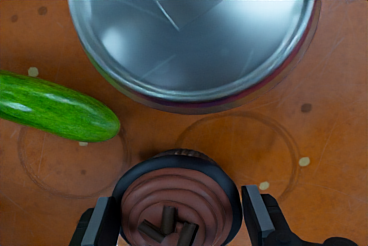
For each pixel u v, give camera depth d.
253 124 0.197
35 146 0.212
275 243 0.125
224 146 0.201
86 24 0.084
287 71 0.091
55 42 0.198
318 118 0.192
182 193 0.154
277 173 0.201
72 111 0.175
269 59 0.081
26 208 0.222
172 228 0.148
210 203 0.158
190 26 0.081
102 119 0.178
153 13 0.081
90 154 0.210
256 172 0.202
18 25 0.198
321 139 0.195
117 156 0.209
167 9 0.080
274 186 0.203
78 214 0.219
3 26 0.199
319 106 0.191
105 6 0.082
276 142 0.197
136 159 0.208
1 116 0.183
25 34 0.199
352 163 0.196
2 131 0.213
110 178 0.212
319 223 0.205
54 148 0.212
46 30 0.197
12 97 0.175
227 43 0.081
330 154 0.196
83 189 0.215
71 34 0.196
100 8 0.082
